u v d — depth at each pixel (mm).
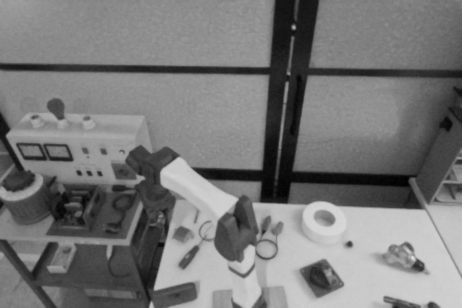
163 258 1132
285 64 1188
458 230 1206
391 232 1203
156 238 1518
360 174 1508
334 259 1120
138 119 1253
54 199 1137
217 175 1573
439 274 1072
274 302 992
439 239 1177
